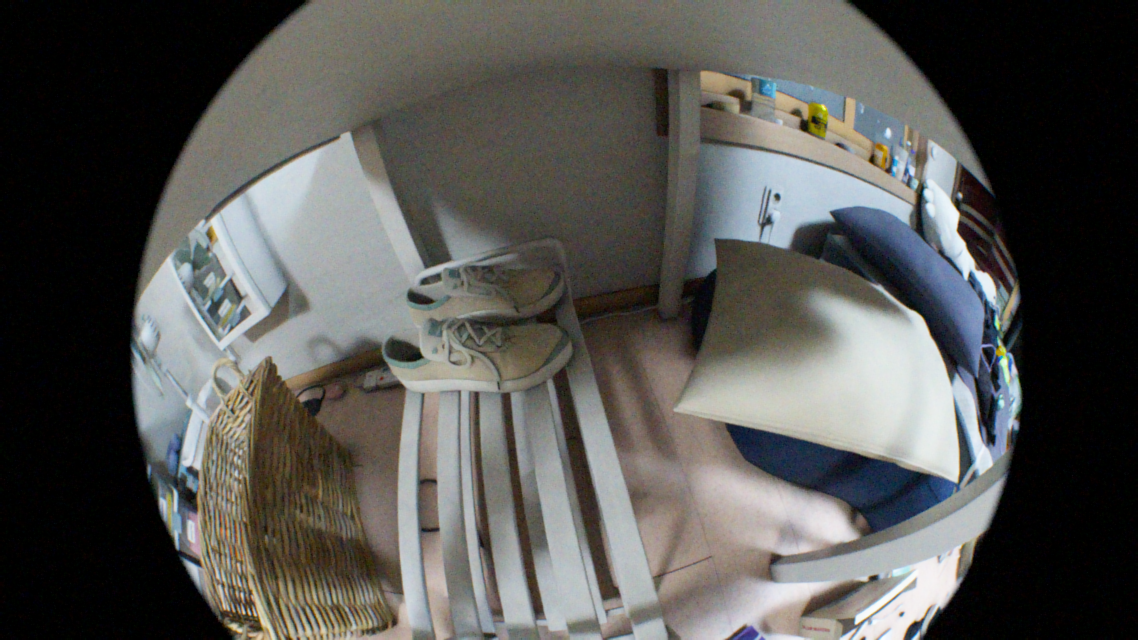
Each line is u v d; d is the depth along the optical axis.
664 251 0.648
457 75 0.191
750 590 0.341
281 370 0.673
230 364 0.289
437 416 0.651
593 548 0.448
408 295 0.421
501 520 0.279
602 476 0.305
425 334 0.334
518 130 0.426
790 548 0.372
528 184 0.518
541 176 0.511
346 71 0.052
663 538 0.445
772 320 0.312
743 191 0.589
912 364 0.198
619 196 0.575
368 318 0.655
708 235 0.686
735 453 0.528
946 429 0.146
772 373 0.276
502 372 0.358
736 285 0.378
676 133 0.410
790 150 0.475
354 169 0.374
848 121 0.424
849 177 0.529
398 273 0.591
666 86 0.372
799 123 0.458
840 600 0.233
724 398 0.290
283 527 0.216
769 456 0.414
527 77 0.343
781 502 0.440
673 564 0.409
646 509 0.485
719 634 0.295
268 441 0.276
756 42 0.071
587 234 0.636
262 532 0.161
